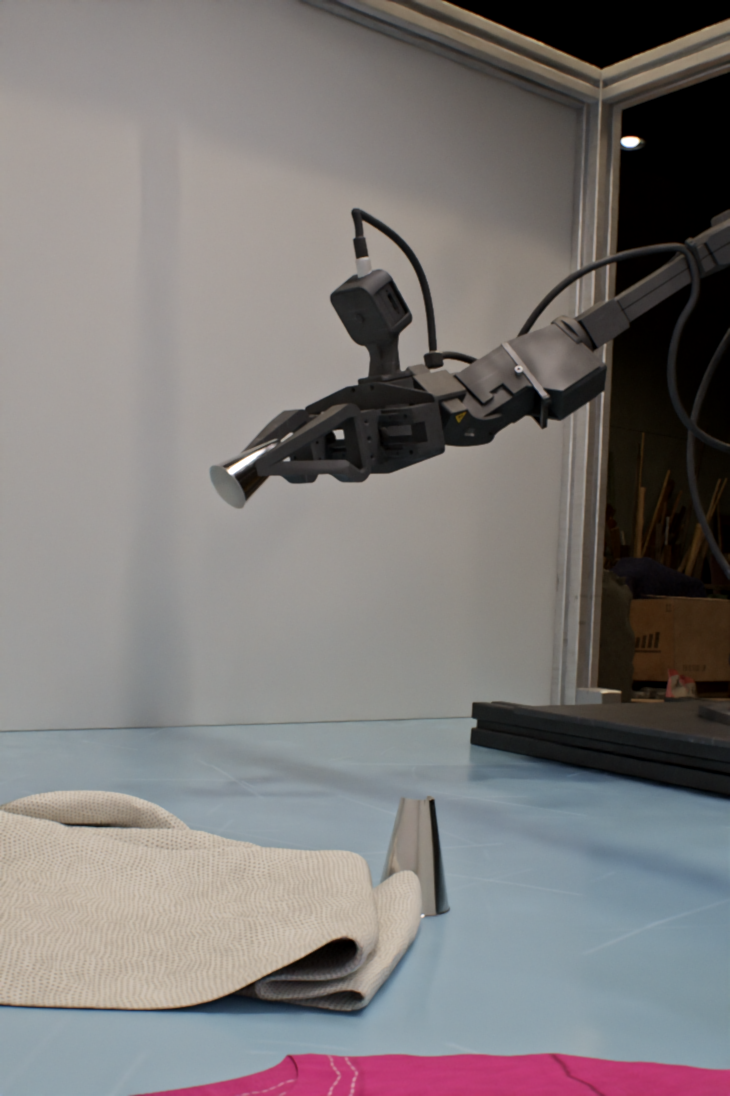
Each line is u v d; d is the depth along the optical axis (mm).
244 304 1204
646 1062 372
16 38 1060
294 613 1243
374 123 1300
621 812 821
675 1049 389
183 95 1161
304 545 1249
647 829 764
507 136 1417
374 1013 410
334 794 837
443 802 827
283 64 1229
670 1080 357
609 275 1465
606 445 1464
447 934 510
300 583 1247
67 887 494
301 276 1245
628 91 1422
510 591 1424
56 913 464
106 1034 378
